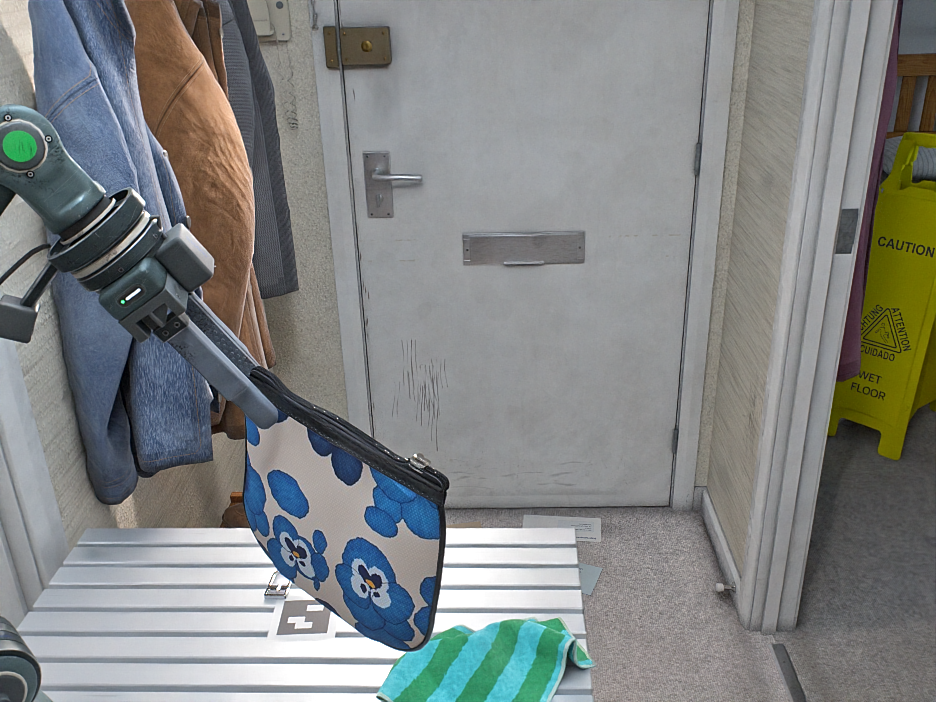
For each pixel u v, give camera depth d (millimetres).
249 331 1600
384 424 2515
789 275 1790
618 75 2107
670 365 2425
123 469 1298
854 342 2125
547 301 2351
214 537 1187
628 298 2345
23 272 1160
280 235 1874
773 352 1887
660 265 2305
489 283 2332
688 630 2169
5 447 1104
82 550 1168
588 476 2579
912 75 4059
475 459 2559
